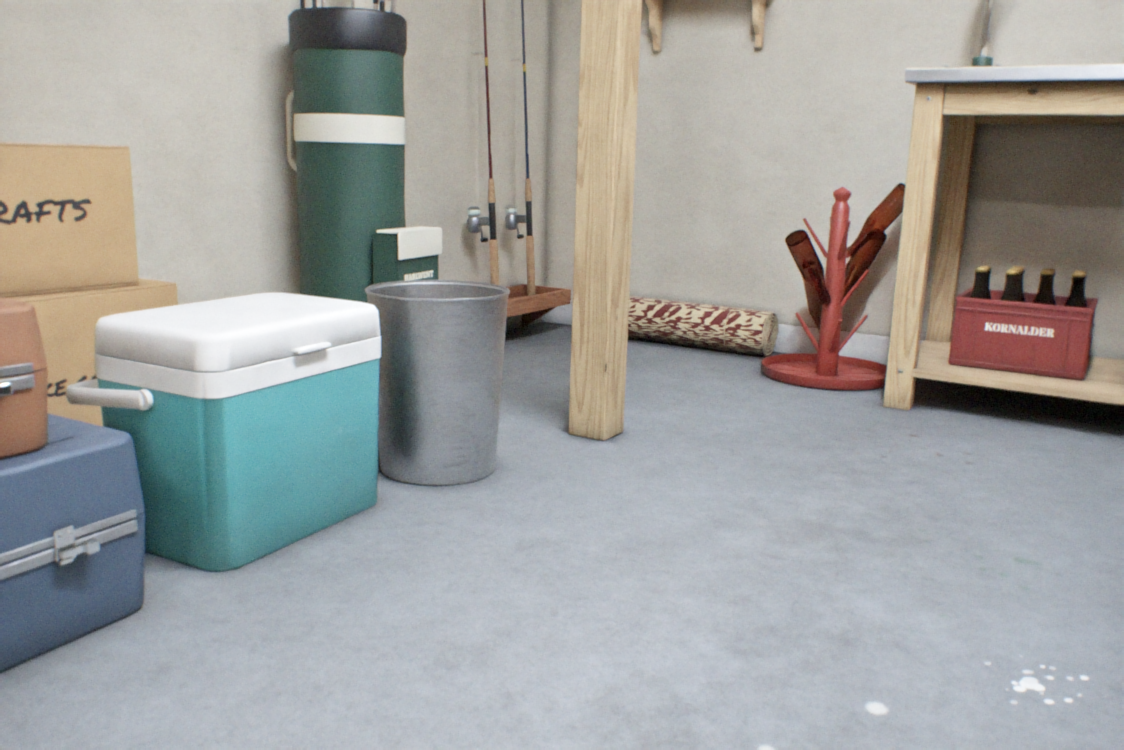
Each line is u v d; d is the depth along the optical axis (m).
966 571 1.435
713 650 1.182
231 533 1.354
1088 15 2.476
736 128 3.008
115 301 1.658
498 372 1.764
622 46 1.876
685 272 3.181
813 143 2.893
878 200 2.824
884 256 2.843
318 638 1.183
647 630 1.227
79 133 1.924
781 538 1.541
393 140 2.219
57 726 0.990
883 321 2.877
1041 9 2.527
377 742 0.978
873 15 2.743
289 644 1.167
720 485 1.785
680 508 1.661
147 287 1.709
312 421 1.462
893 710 1.063
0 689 1.054
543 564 1.417
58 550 1.112
